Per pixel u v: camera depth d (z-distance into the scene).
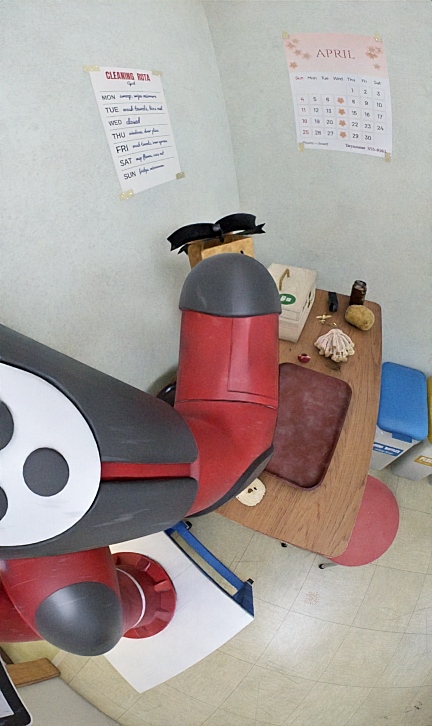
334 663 0.415
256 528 0.410
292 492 0.445
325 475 0.452
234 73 0.444
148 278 0.553
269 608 0.688
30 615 0.113
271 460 0.496
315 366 0.649
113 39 0.189
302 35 0.251
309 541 0.370
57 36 0.117
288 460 0.488
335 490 0.425
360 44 0.197
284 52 0.326
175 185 0.523
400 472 0.901
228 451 0.131
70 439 0.058
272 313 0.192
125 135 0.348
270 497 0.448
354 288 0.718
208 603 0.349
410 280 0.674
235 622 0.312
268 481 0.472
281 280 0.691
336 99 0.390
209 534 0.971
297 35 0.257
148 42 0.242
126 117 0.328
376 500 0.570
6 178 0.220
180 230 0.422
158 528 0.089
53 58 0.148
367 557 0.468
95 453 0.063
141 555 0.429
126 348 0.555
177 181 0.523
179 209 0.566
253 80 0.446
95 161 0.330
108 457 0.068
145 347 0.613
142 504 0.075
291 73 0.380
